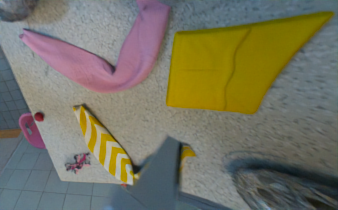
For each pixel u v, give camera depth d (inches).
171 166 3.53
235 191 15.77
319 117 12.54
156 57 12.32
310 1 10.69
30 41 14.85
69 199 40.00
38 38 14.31
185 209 33.51
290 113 12.67
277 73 11.57
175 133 15.13
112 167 18.07
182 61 12.27
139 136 16.26
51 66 15.14
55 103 17.48
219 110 12.87
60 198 40.86
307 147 13.31
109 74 13.32
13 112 70.06
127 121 15.98
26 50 15.99
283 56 11.22
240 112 12.74
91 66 14.46
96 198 38.31
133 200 2.70
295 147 13.43
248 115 13.15
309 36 10.84
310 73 11.75
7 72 62.89
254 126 13.37
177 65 12.51
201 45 11.57
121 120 16.12
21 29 15.29
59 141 19.40
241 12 11.02
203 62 11.93
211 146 14.73
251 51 11.29
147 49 12.26
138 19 12.31
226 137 14.13
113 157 17.85
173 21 11.90
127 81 13.59
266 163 14.25
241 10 10.99
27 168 52.33
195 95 12.89
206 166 15.58
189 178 16.54
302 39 10.89
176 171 3.50
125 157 17.19
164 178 3.26
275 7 10.83
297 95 12.23
